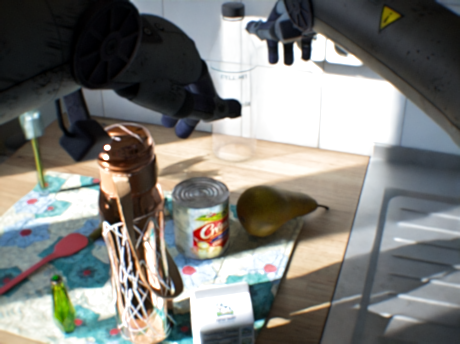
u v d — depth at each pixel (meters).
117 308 0.700
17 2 0.231
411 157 1.082
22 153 1.137
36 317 0.761
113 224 0.624
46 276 0.830
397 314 0.774
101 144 0.330
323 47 0.996
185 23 1.099
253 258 0.864
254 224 0.870
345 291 0.808
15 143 1.318
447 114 0.347
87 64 0.263
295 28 0.512
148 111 1.221
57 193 1.010
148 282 0.671
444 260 0.867
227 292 0.652
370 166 1.084
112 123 1.238
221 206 0.830
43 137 1.191
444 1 0.933
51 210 0.968
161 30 0.444
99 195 0.631
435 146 1.063
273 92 1.113
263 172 1.070
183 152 1.133
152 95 0.432
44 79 0.247
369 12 0.400
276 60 0.746
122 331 0.719
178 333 0.741
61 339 0.729
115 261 0.662
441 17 0.367
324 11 0.436
